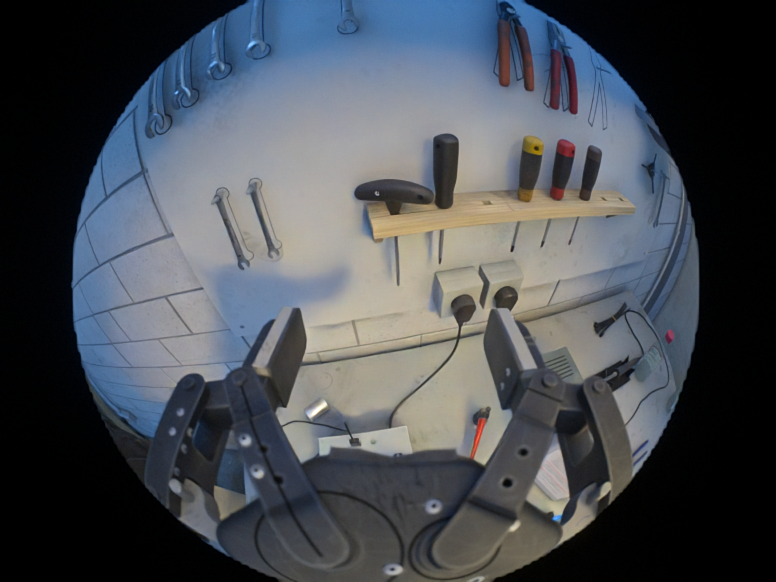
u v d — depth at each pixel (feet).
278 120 0.923
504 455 0.169
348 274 1.534
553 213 1.204
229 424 0.255
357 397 1.895
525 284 1.867
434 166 1.061
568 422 0.234
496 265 1.639
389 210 1.171
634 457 1.100
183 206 1.057
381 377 1.998
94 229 0.954
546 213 1.198
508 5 0.556
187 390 0.230
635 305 2.194
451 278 1.585
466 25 0.718
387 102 0.953
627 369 1.596
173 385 2.234
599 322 2.102
